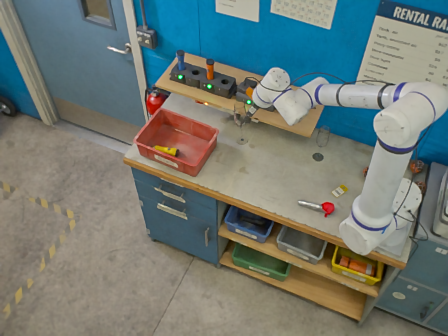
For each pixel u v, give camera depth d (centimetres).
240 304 286.0
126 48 279.1
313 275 287.2
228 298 288.2
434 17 181.4
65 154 355.0
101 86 320.2
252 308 284.7
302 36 213.6
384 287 232.6
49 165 348.3
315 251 253.6
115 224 318.6
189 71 233.3
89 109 347.8
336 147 245.2
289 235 259.3
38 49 318.5
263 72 239.6
